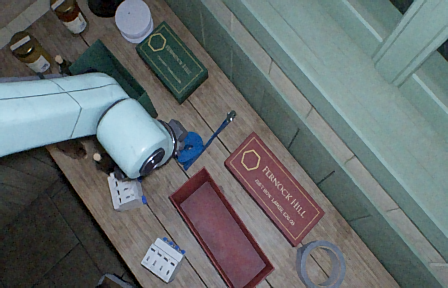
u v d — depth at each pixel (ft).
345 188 2.058
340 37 1.531
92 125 1.267
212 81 2.555
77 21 2.475
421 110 1.440
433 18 1.119
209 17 2.109
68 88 1.122
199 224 2.343
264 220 2.364
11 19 2.641
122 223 2.354
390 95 1.480
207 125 2.494
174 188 2.402
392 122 1.458
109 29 2.630
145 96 2.160
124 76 2.456
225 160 2.334
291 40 1.527
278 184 2.303
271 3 1.561
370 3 1.414
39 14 2.851
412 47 1.260
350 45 1.524
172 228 2.350
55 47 2.599
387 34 1.388
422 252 1.752
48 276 4.997
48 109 1.009
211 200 2.374
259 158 2.336
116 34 2.622
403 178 1.412
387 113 1.465
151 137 1.251
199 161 2.440
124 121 1.228
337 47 1.522
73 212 5.172
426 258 1.757
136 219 2.360
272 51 1.630
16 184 4.297
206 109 2.513
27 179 4.394
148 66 2.544
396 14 1.554
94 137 2.468
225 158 2.445
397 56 1.346
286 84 1.846
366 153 1.495
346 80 1.492
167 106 2.516
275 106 2.164
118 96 1.281
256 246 2.077
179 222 2.358
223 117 2.502
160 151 1.314
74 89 1.140
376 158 1.453
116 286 4.519
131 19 2.518
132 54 2.592
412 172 1.417
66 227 5.126
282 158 2.447
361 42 1.485
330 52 1.517
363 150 1.501
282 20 1.545
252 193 2.292
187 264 2.306
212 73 2.567
